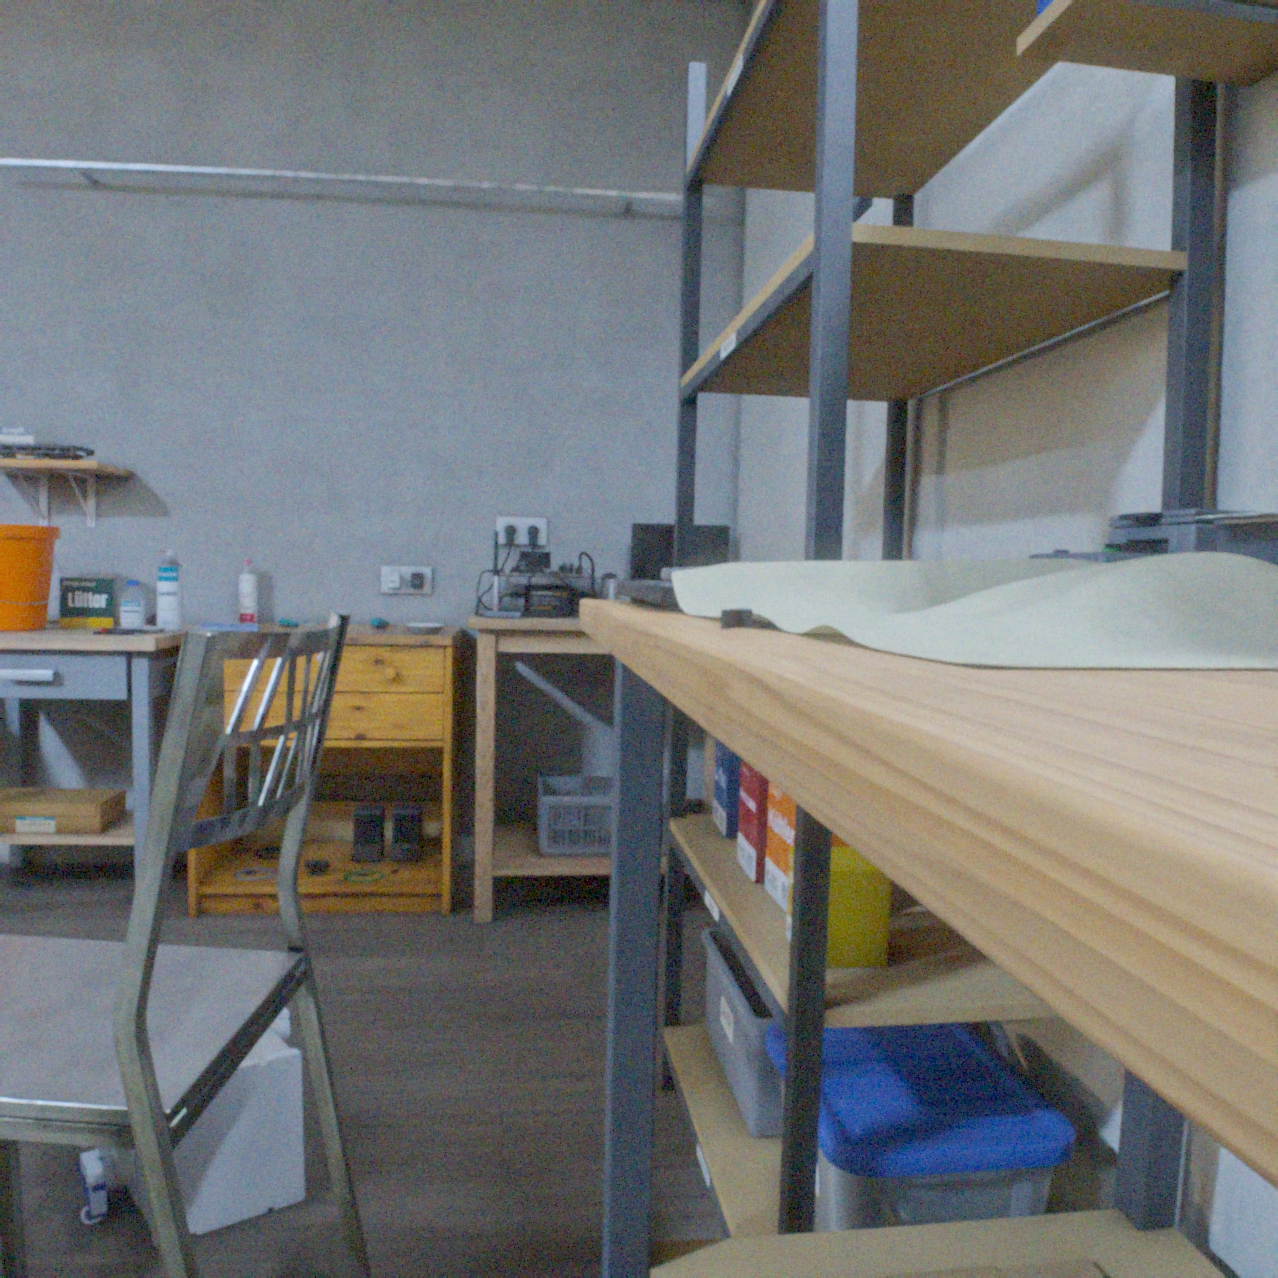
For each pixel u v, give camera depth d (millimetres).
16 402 3068
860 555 2168
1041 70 1353
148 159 3069
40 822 2828
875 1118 1181
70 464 2838
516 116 3198
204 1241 1400
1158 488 1159
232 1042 1010
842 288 985
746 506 3229
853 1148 1109
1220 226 1052
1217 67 968
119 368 3100
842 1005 1045
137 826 2666
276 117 3108
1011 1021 1476
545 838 2894
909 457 1905
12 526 2625
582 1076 1926
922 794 161
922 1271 933
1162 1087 99
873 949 1148
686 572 663
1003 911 133
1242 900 89
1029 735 164
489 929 2716
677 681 396
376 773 3277
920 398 1856
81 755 3159
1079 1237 984
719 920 1400
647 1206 926
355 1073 1908
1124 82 1222
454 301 3212
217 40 3071
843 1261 947
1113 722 182
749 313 1284
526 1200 1530
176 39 3055
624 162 3249
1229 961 90
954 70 1365
